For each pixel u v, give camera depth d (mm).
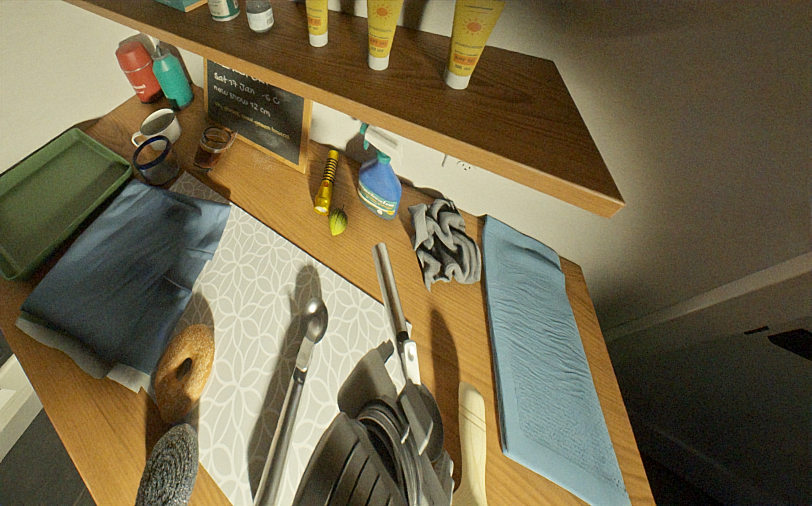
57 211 592
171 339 429
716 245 370
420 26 417
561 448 343
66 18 698
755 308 372
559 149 238
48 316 426
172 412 359
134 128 787
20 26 622
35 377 399
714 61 277
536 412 366
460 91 302
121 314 437
